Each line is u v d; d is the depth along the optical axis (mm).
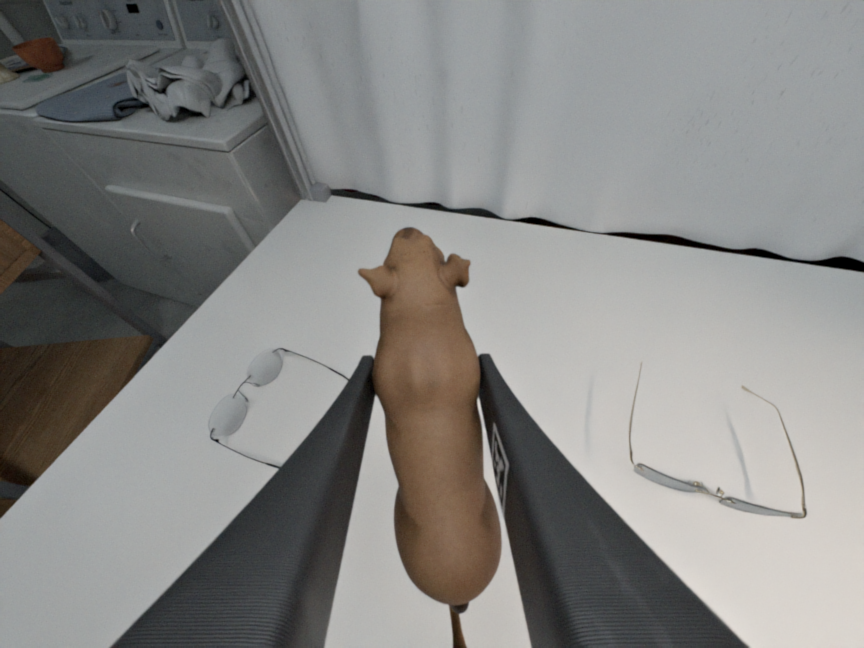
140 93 810
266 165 853
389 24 439
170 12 1182
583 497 55
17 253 702
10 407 893
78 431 834
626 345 427
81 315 1758
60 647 297
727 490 325
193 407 427
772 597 277
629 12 359
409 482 83
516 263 530
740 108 395
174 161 848
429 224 607
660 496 326
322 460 63
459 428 83
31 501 374
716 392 382
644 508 322
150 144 830
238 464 379
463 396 84
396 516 90
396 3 422
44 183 1232
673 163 455
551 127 475
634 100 408
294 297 527
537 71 421
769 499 318
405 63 471
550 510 53
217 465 381
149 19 1222
